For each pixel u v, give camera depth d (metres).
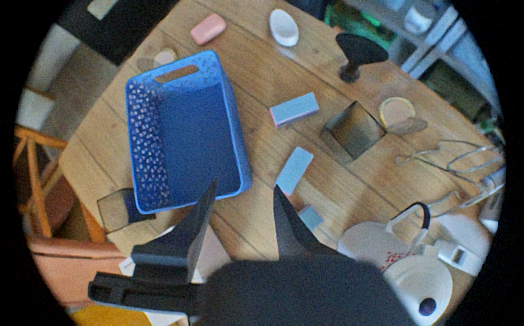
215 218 0.460
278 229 0.167
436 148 0.407
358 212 0.417
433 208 0.394
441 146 0.405
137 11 1.250
